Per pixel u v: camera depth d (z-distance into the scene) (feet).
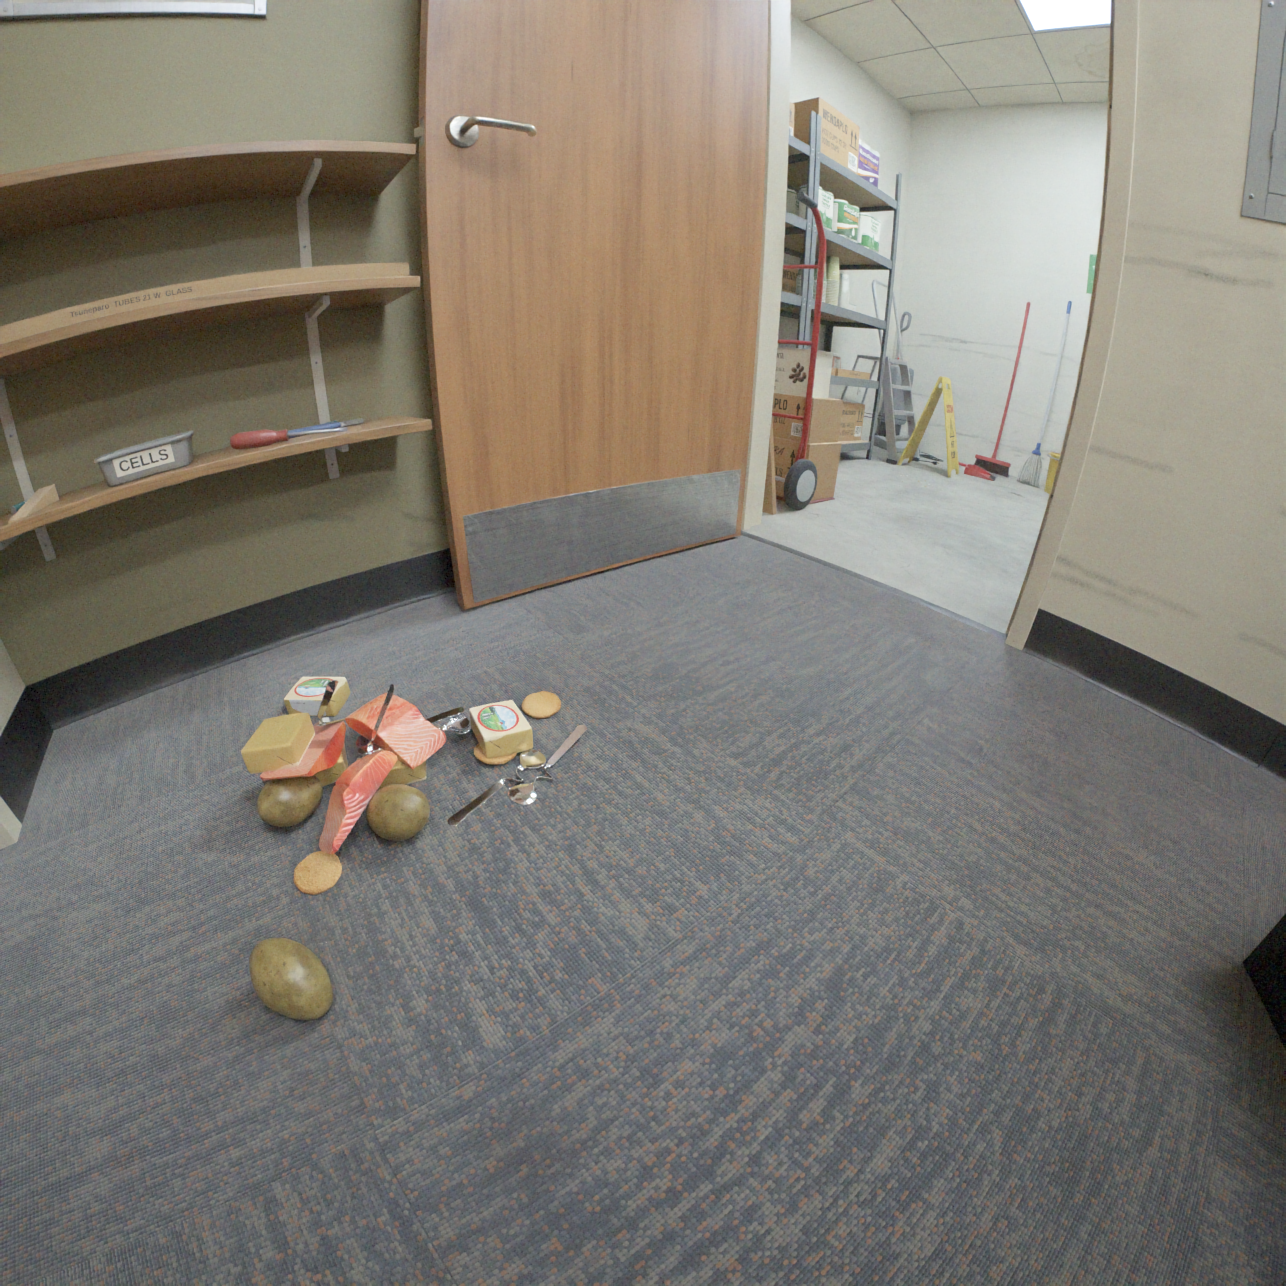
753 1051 1.344
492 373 3.115
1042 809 2.129
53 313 1.314
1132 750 2.446
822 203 6.678
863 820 2.150
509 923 1.726
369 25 1.798
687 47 2.563
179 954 1.408
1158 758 2.366
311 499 3.142
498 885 1.863
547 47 2.142
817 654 3.361
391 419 2.968
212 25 1.302
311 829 2.014
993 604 4.164
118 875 1.626
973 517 6.813
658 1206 0.966
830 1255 0.821
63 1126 0.768
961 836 2.036
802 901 1.815
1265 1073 0.855
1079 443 2.679
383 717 2.311
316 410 2.914
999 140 7.542
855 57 6.755
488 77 2.094
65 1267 0.465
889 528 5.958
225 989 1.344
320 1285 0.676
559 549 4.059
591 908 1.797
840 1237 0.858
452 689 2.960
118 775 2.128
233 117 1.699
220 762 2.310
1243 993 1.129
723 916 1.771
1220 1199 0.615
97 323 1.441
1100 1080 1.065
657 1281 0.796
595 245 3.075
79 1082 0.902
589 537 4.186
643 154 2.895
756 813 2.204
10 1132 0.672
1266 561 1.943
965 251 9.490
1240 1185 0.618
